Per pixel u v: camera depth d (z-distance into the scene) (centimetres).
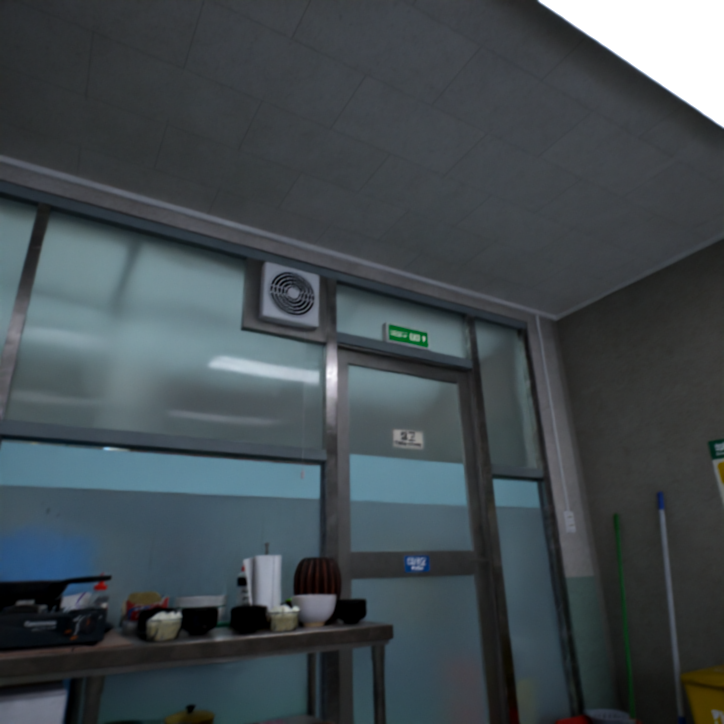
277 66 194.2
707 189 265.0
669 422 310.6
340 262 310.8
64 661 137.4
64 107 208.6
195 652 153.0
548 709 349.0
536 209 276.7
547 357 377.9
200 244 270.8
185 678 470.8
